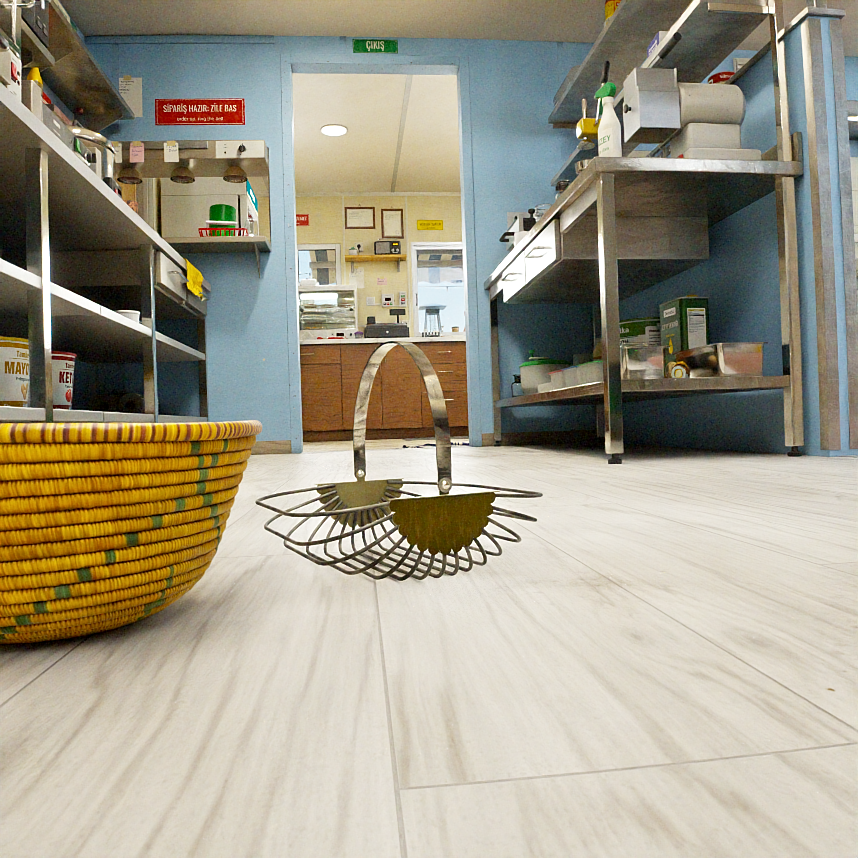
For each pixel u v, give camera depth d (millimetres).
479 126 3730
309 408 6330
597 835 217
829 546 670
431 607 504
